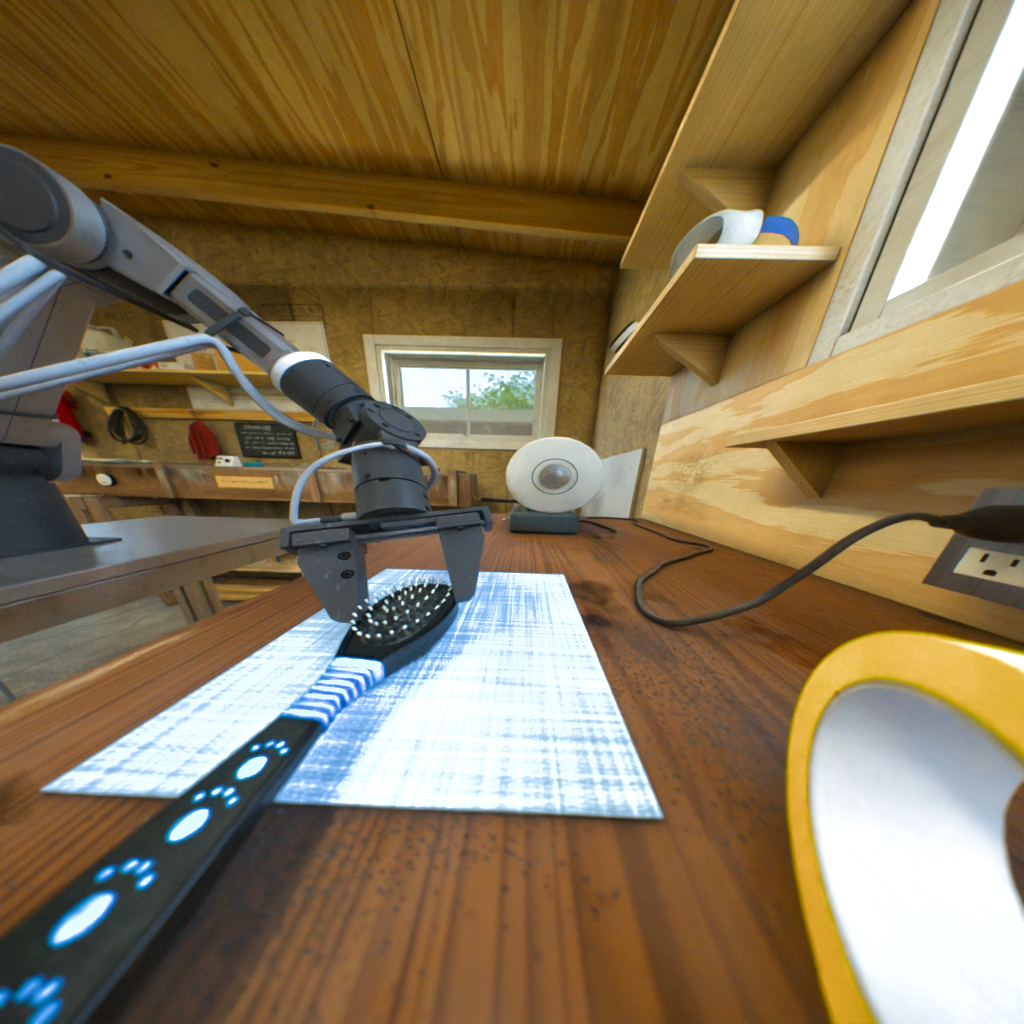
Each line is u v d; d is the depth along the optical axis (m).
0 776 0.098
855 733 0.082
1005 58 0.246
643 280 1.011
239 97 0.868
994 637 0.214
